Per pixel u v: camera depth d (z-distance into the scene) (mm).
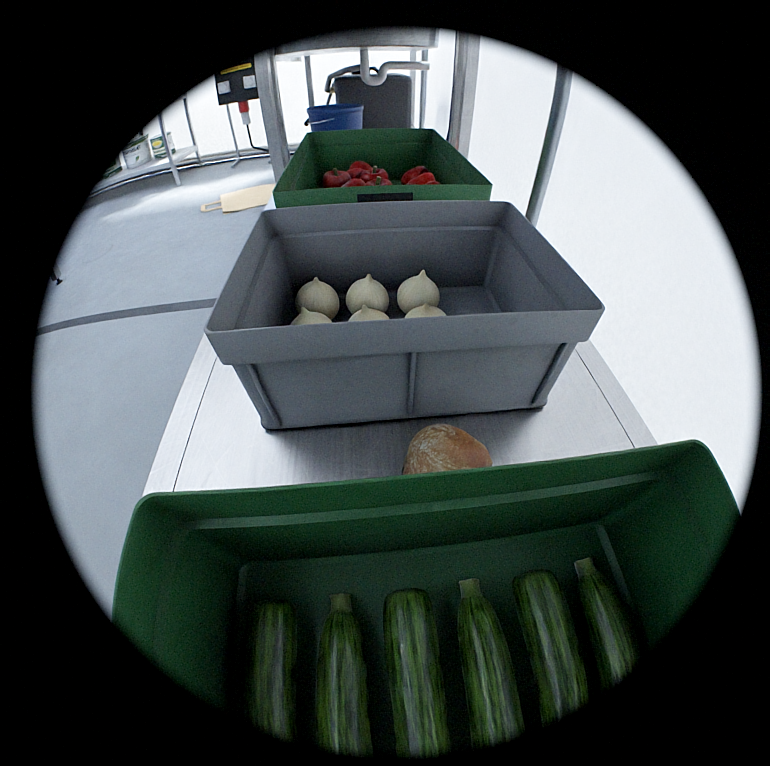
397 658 226
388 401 391
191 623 199
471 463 322
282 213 470
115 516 516
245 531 222
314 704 230
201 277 1026
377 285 513
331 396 373
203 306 917
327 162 962
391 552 312
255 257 424
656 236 474
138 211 1519
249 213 1380
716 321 387
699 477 209
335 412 398
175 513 202
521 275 466
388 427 416
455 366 354
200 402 441
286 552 276
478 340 319
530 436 409
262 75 770
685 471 222
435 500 224
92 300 968
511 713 196
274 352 303
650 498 253
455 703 232
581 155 618
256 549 262
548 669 218
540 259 419
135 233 1316
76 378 733
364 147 939
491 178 1114
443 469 315
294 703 213
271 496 191
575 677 208
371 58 1728
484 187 544
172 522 204
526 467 198
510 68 821
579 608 277
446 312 564
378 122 1455
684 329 447
